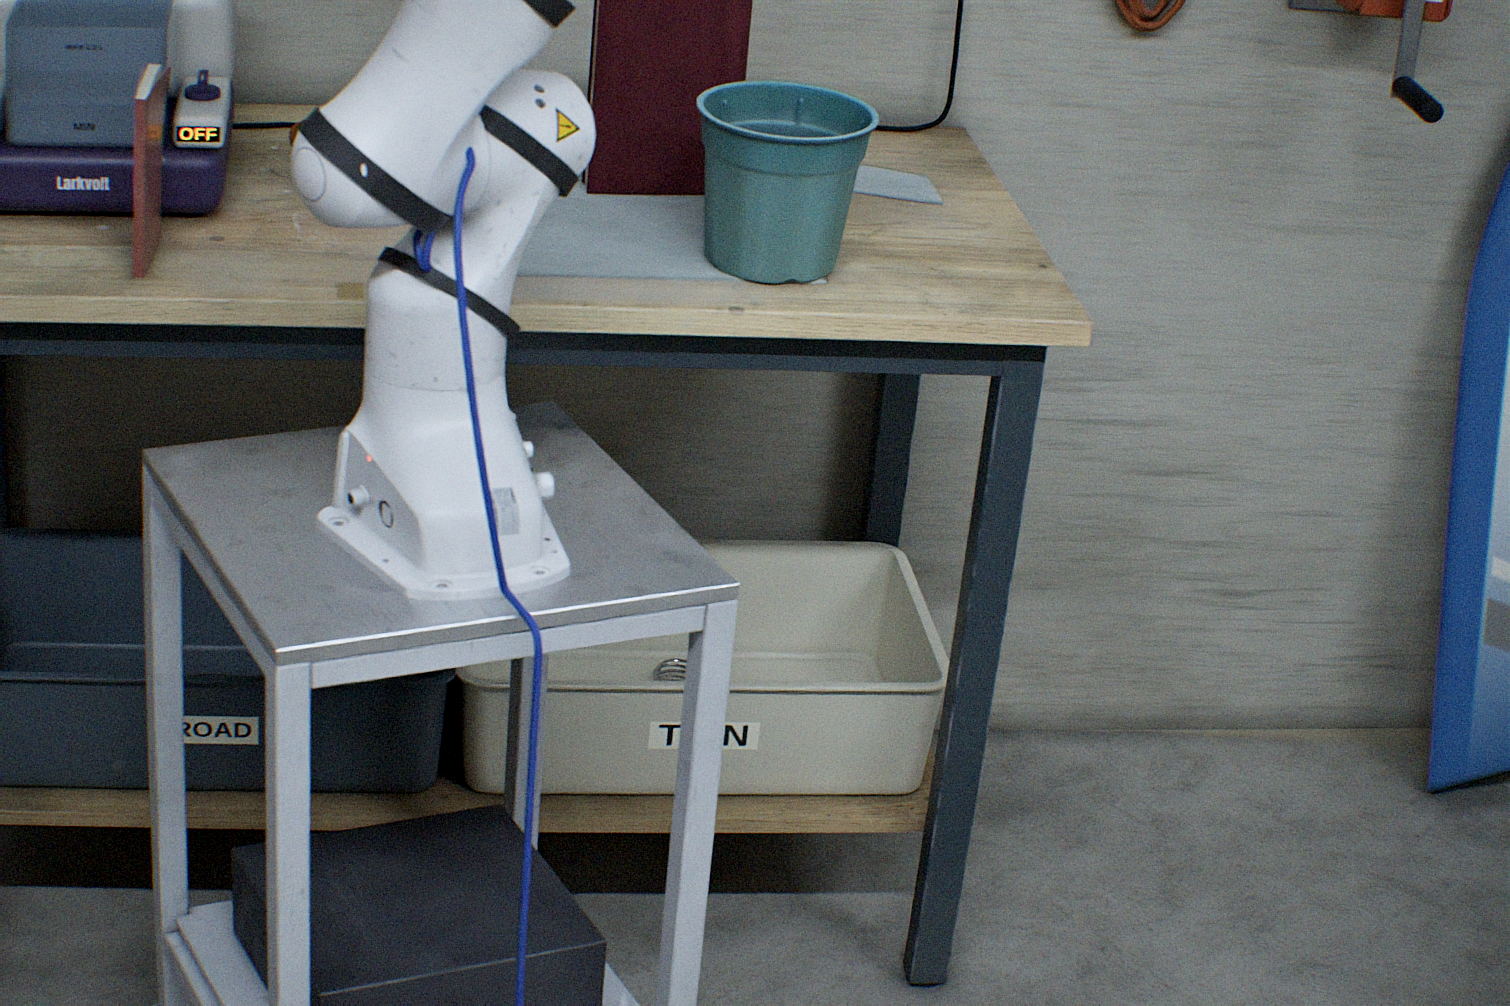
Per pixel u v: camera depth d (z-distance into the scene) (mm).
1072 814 3245
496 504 2135
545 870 2486
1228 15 3002
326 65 2897
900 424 3111
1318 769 3386
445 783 2827
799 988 2880
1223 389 3227
